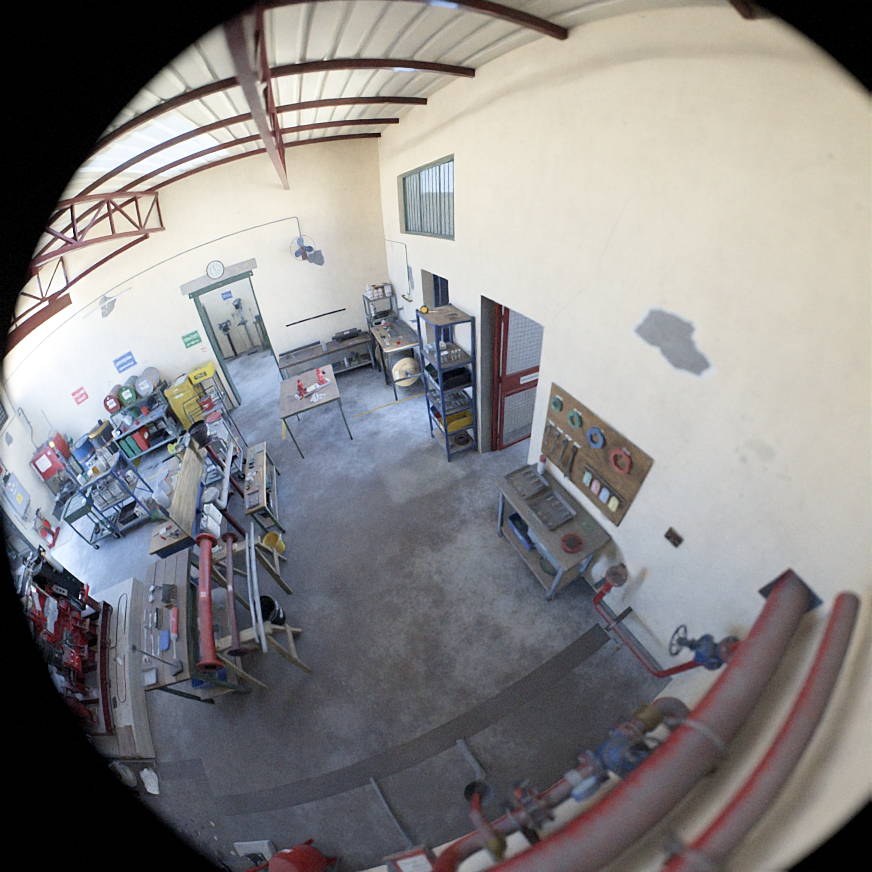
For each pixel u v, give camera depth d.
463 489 3.635
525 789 1.453
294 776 1.254
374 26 0.621
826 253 0.579
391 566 2.846
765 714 0.716
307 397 3.624
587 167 1.222
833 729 0.346
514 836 0.928
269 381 5.415
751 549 1.237
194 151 1.395
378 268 4.942
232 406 4.682
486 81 1.345
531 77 1.094
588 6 0.481
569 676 2.153
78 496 1.792
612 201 1.222
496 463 3.974
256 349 6.607
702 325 1.144
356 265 4.675
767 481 1.092
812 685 0.438
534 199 1.632
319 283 4.486
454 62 1.205
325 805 1.139
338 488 3.522
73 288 1.392
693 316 1.164
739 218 0.792
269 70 0.633
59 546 1.672
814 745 0.361
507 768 1.583
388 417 4.593
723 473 1.295
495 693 2.042
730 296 0.979
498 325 2.931
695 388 1.294
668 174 0.925
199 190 2.273
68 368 1.860
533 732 1.805
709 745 0.603
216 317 5.669
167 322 3.076
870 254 0.439
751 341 0.977
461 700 1.983
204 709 1.391
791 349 0.841
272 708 1.639
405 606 2.558
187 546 1.984
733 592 1.384
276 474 3.601
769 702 0.763
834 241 0.534
